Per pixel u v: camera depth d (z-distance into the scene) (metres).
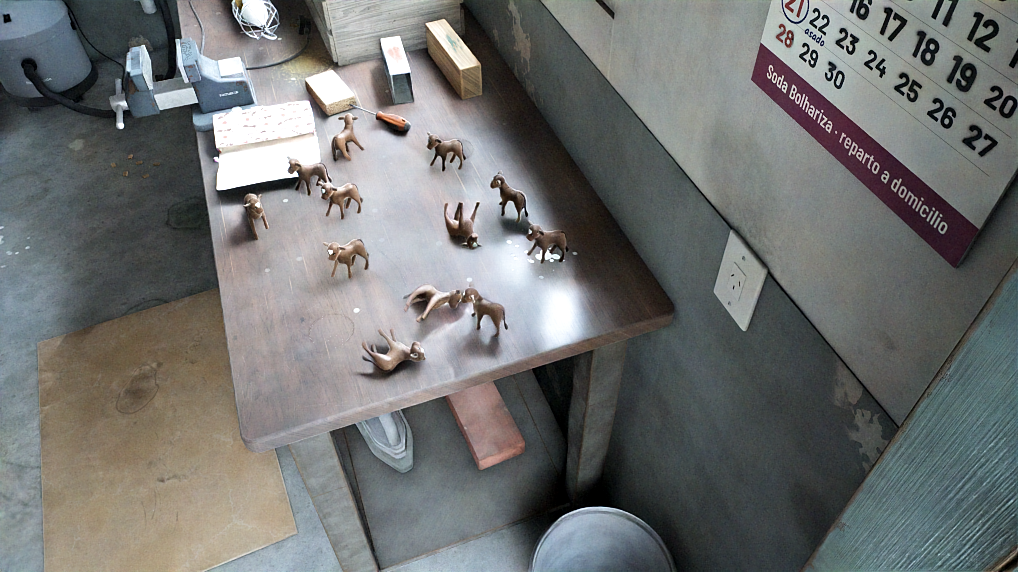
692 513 1.290
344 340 1.093
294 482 1.903
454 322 1.115
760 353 0.940
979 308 0.606
